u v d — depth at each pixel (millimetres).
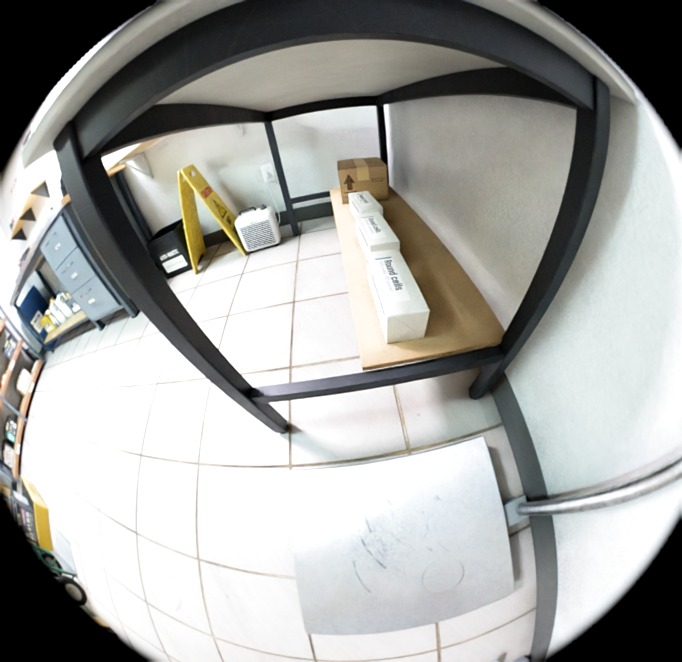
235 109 401
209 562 343
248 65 152
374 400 619
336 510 388
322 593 266
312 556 325
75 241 564
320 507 394
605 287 186
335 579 288
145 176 896
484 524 316
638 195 76
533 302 294
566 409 287
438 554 297
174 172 958
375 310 489
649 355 111
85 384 774
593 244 190
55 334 958
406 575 279
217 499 468
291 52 145
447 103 394
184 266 1226
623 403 155
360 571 297
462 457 420
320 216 1405
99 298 867
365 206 681
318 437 571
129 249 159
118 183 790
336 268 1017
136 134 128
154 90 58
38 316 931
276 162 931
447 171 560
